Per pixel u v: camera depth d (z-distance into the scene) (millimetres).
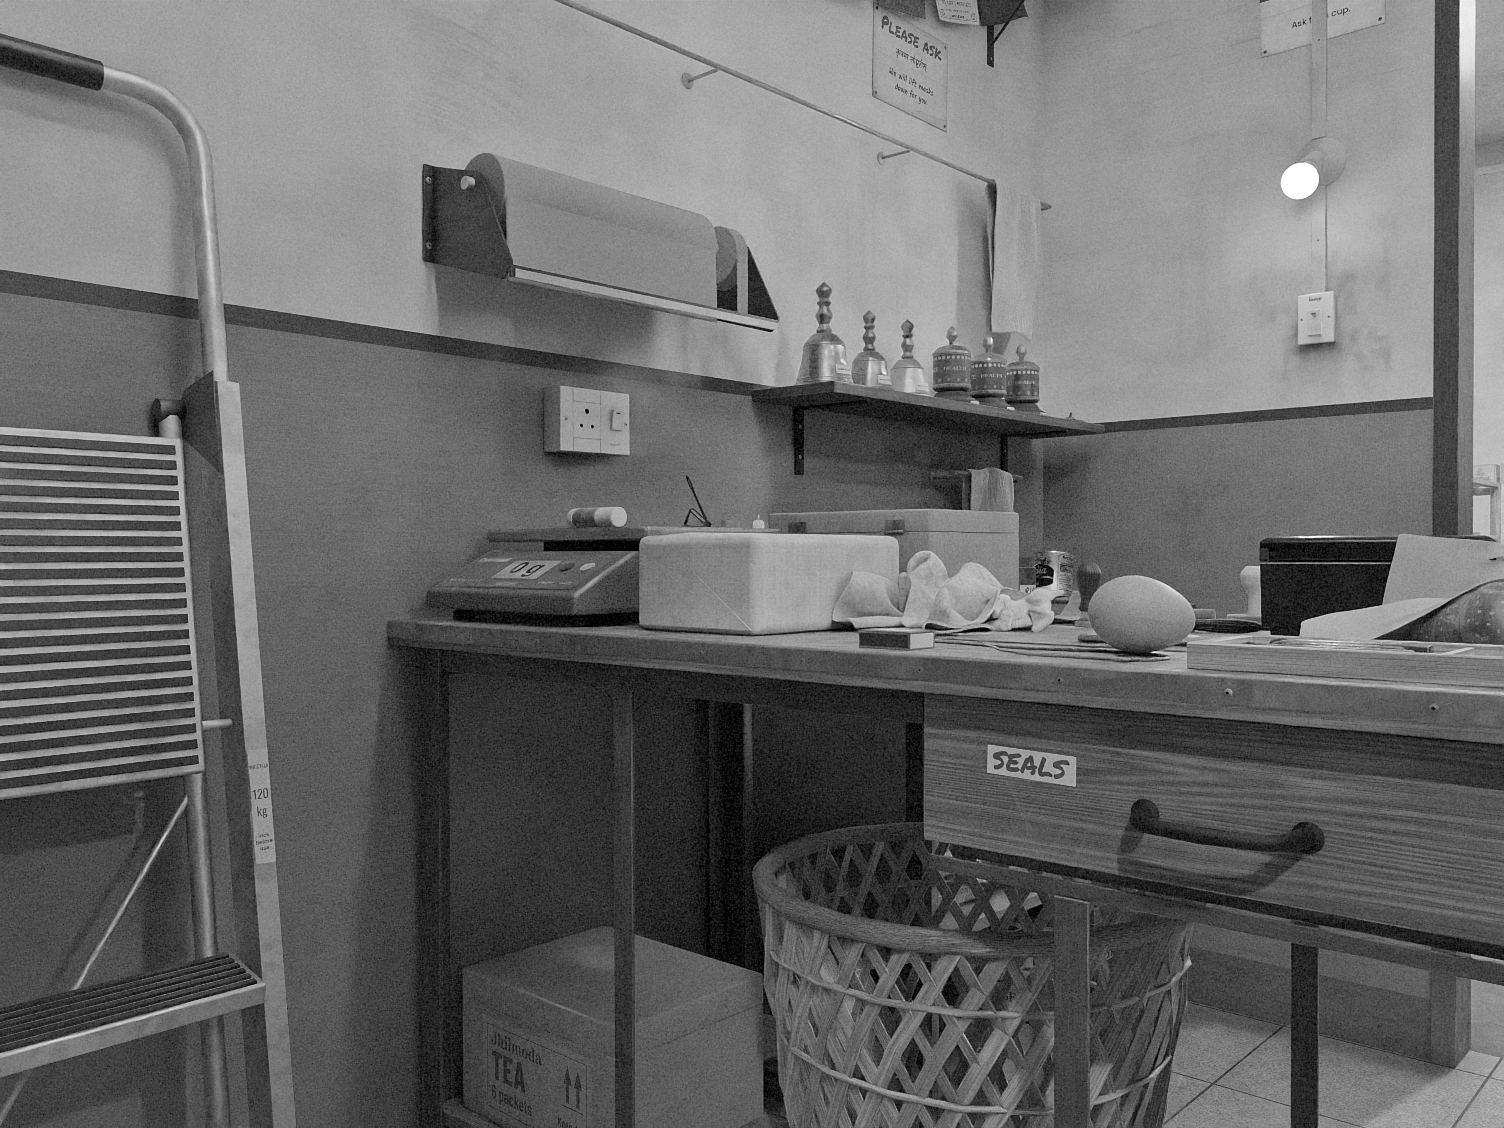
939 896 1839
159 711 1157
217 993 1137
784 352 2019
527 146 1628
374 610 1465
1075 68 2599
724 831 1879
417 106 1504
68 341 1213
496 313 1593
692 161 1857
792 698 1091
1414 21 2162
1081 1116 911
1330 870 784
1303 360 2293
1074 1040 914
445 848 1509
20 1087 1086
